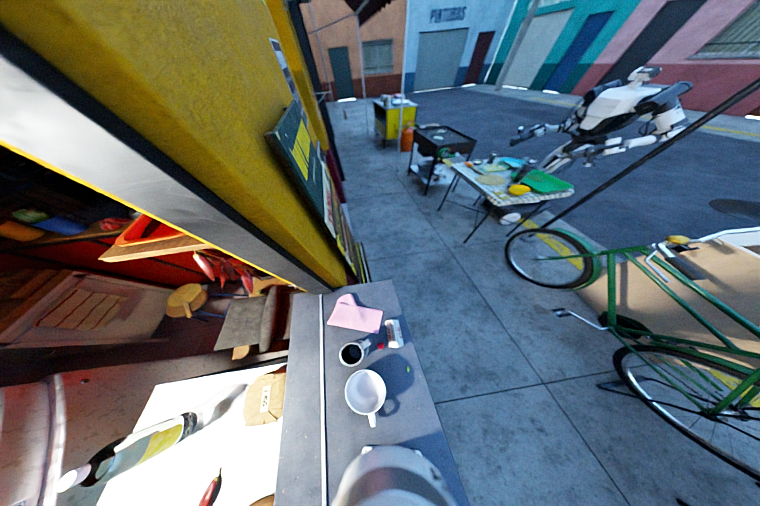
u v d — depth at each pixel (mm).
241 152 211
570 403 1043
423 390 435
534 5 5888
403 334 525
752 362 807
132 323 1276
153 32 134
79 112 111
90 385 663
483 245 1911
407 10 1572
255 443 475
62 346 985
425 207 2450
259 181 235
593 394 1062
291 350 518
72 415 570
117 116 130
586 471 877
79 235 898
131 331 1261
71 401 595
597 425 977
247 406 471
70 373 663
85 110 114
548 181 1415
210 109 176
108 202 3281
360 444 382
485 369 1182
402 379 453
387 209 2485
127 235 353
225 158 179
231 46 257
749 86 735
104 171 145
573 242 1129
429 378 1171
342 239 648
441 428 389
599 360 1169
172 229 378
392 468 95
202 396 553
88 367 1374
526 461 912
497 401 1072
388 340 515
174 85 141
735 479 831
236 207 229
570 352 1210
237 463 453
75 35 98
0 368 1418
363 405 412
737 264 804
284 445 389
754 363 803
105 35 102
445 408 1068
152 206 184
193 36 179
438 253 1882
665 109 1034
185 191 174
